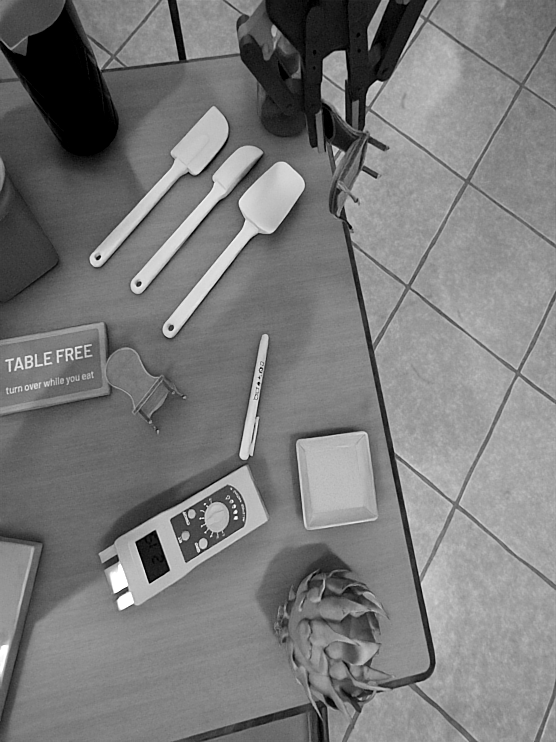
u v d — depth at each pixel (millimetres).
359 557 419
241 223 487
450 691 1047
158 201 487
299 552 417
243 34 241
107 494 418
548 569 1119
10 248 393
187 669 390
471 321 1253
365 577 415
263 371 452
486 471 1164
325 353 460
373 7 234
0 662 368
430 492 1144
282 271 477
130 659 390
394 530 426
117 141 500
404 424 1179
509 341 1246
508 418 1198
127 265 469
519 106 1421
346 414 447
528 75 1451
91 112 448
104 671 387
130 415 435
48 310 454
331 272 480
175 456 429
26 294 456
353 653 307
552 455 1183
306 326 465
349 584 352
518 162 1376
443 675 1054
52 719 377
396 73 1425
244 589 407
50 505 413
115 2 1423
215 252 478
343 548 420
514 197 1348
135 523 414
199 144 494
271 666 395
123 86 517
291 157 508
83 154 488
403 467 1154
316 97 276
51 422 430
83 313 455
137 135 504
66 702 380
